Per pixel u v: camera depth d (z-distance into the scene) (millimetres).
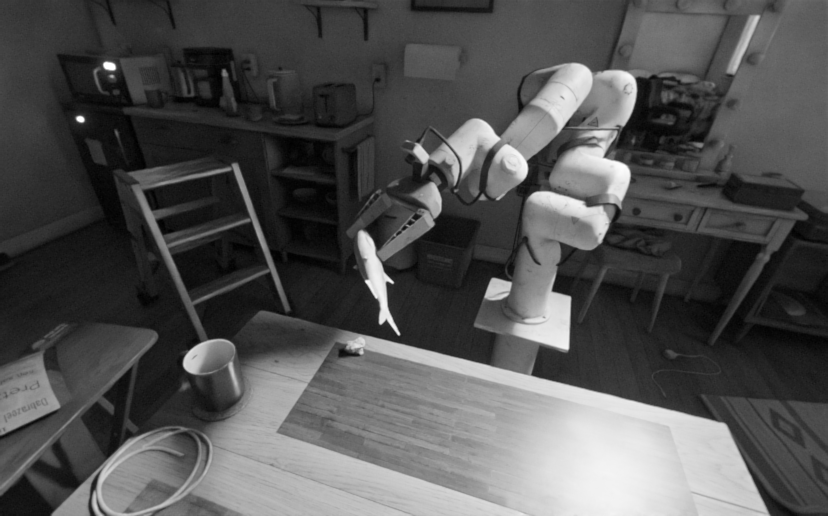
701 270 2120
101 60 2104
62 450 1112
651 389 1669
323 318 1973
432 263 2212
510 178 669
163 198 2390
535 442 623
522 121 750
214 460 574
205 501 524
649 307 2184
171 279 1544
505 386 719
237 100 2352
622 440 633
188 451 584
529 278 880
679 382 1711
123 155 2239
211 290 1662
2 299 1986
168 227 2506
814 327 1790
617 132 829
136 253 1821
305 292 2157
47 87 2351
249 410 651
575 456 605
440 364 760
